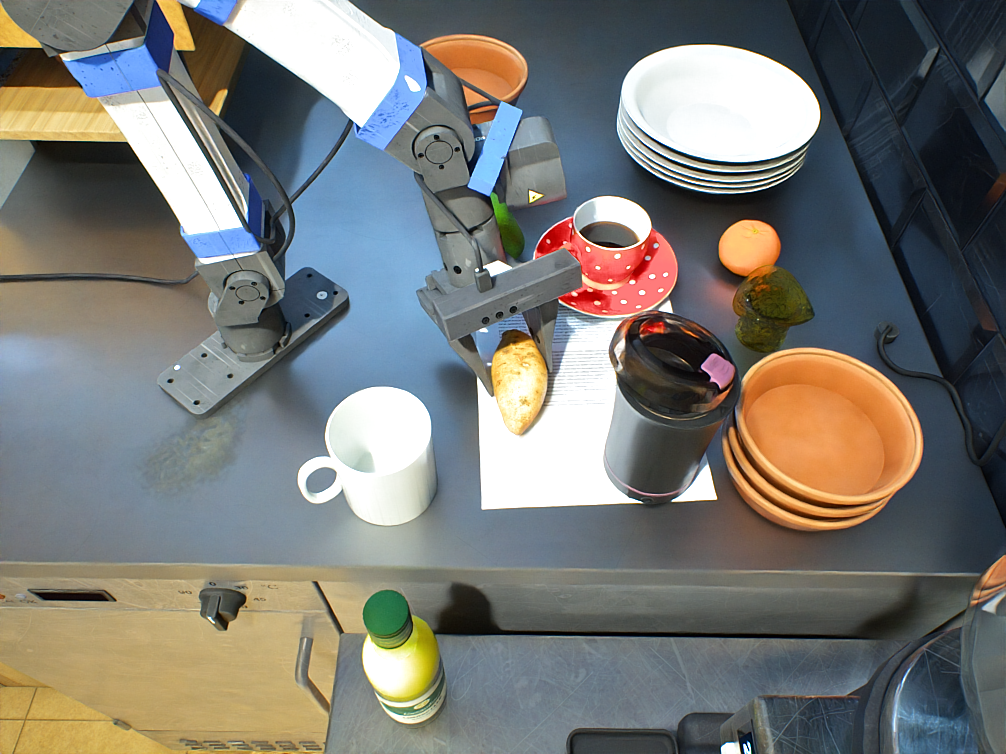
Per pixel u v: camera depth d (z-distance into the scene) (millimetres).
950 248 753
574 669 683
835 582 642
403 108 535
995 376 677
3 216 866
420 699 573
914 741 352
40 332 766
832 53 1027
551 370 711
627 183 916
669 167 835
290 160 933
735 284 819
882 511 661
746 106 922
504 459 685
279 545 634
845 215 888
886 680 393
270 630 771
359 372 742
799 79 896
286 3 473
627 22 1136
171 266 823
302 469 582
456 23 1128
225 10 466
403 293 805
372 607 485
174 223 863
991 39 692
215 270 632
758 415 656
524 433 702
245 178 625
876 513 621
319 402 720
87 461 679
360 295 802
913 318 794
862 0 948
